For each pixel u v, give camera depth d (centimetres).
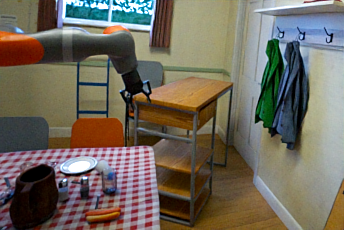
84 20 273.0
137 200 95.8
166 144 206.0
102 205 89.3
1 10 230.2
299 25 188.6
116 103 297.0
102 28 281.1
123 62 95.0
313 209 159.3
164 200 187.1
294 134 174.8
